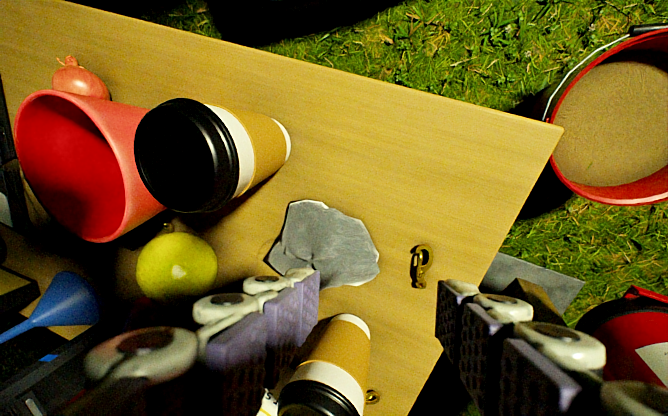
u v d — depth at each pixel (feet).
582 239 2.412
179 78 0.850
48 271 1.423
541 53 2.093
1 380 7.494
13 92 1.079
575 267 2.500
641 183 1.686
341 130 0.758
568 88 1.480
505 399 0.183
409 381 0.969
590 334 1.445
